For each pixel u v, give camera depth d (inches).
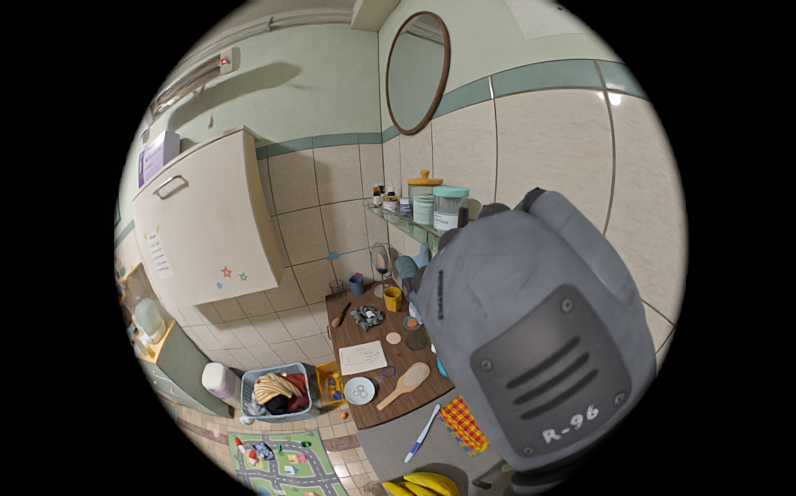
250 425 15.22
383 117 24.03
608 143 2.73
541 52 2.88
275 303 27.75
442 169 15.31
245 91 11.90
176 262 9.92
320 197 25.90
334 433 22.96
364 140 25.49
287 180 22.31
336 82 18.90
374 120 24.70
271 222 22.62
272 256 20.77
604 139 2.85
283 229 24.65
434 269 2.42
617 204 3.31
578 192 5.36
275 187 21.72
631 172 2.01
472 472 4.18
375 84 21.70
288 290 28.39
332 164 24.79
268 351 29.82
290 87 15.87
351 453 18.13
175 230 9.11
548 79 3.86
